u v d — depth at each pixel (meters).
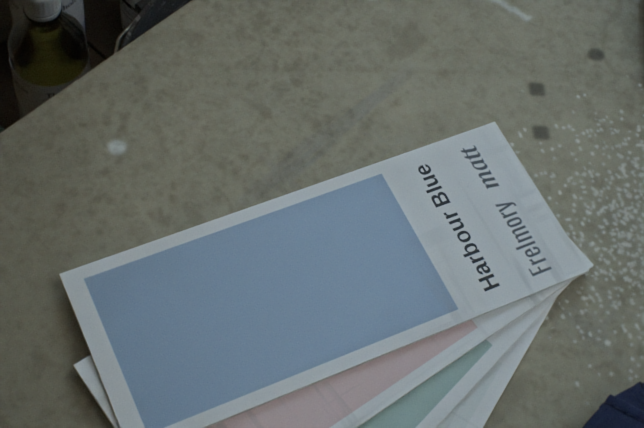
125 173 0.387
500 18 0.439
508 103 0.419
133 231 0.376
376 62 0.422
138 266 0.365
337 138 0.403
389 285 0.371
